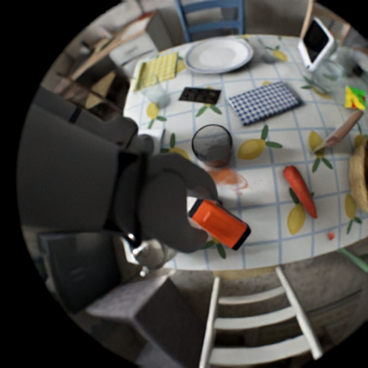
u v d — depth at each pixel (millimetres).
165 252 225
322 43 212
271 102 325
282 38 359
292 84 335
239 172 331
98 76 1142
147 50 720
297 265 946
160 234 78
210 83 367
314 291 881
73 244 677
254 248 309
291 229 302
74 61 703
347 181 290
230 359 176
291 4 538
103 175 52
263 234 310
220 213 189
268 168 323
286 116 329
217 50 375
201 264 320
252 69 356
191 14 728
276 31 934
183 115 365
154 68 406
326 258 910
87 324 542
